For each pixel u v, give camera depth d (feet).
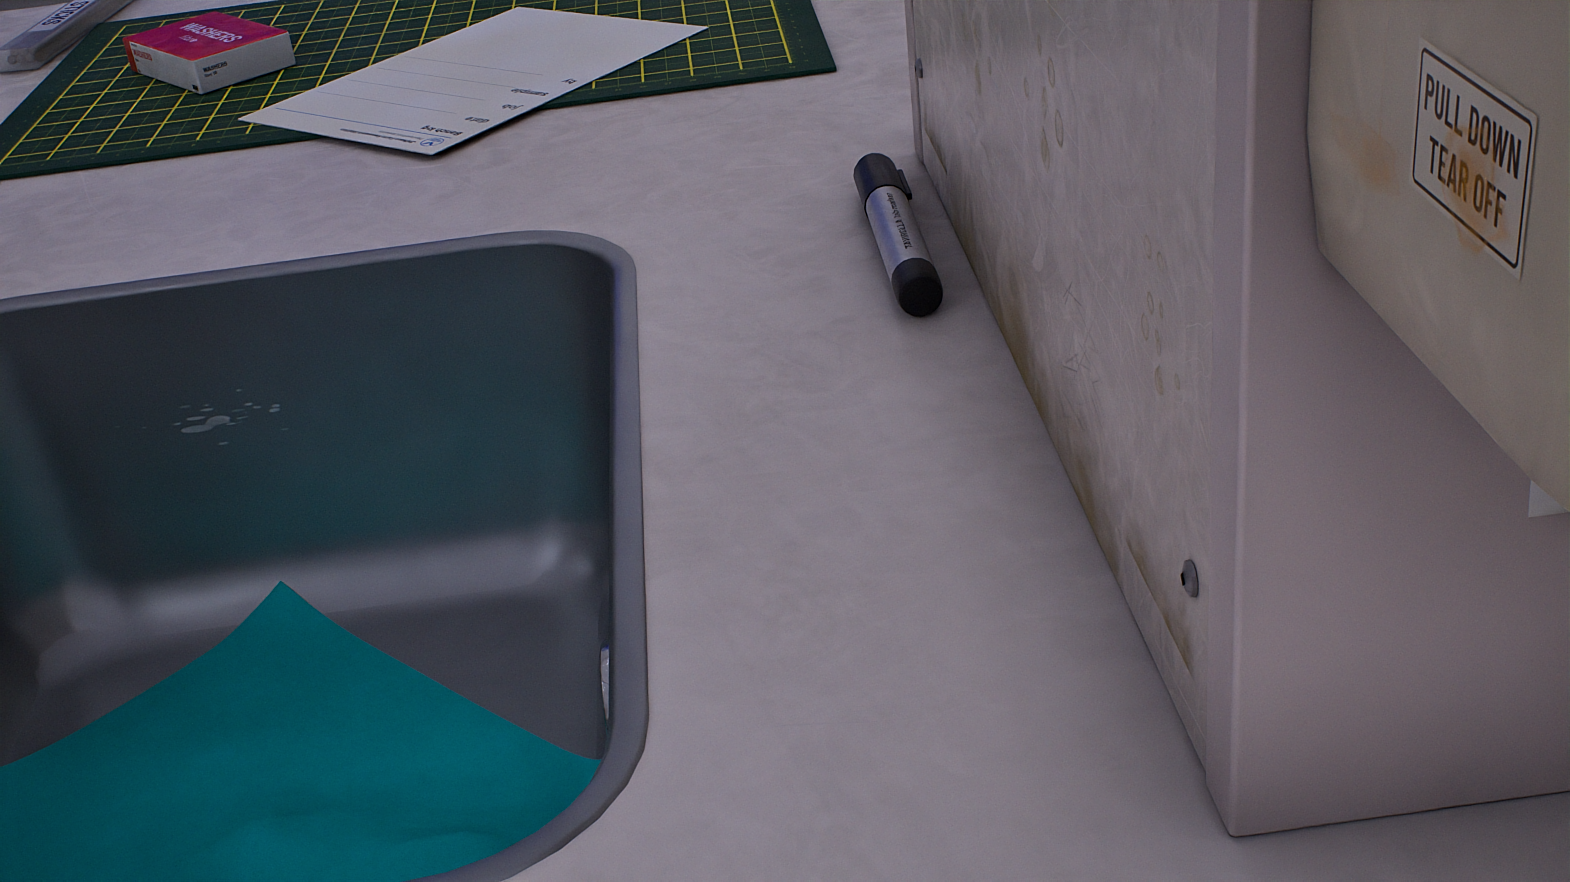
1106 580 1.531
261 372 2.439
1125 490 1.436
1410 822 1.231
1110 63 1.293
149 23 3.676
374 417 2.479
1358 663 1.167
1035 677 1.422
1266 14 0.950
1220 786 1.239
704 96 2.859
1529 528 1.126
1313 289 1.031
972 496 1.678
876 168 2.315
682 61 3.014
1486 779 1.225
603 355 2.385
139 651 2.513
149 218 2.632
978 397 1.852
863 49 2.992
